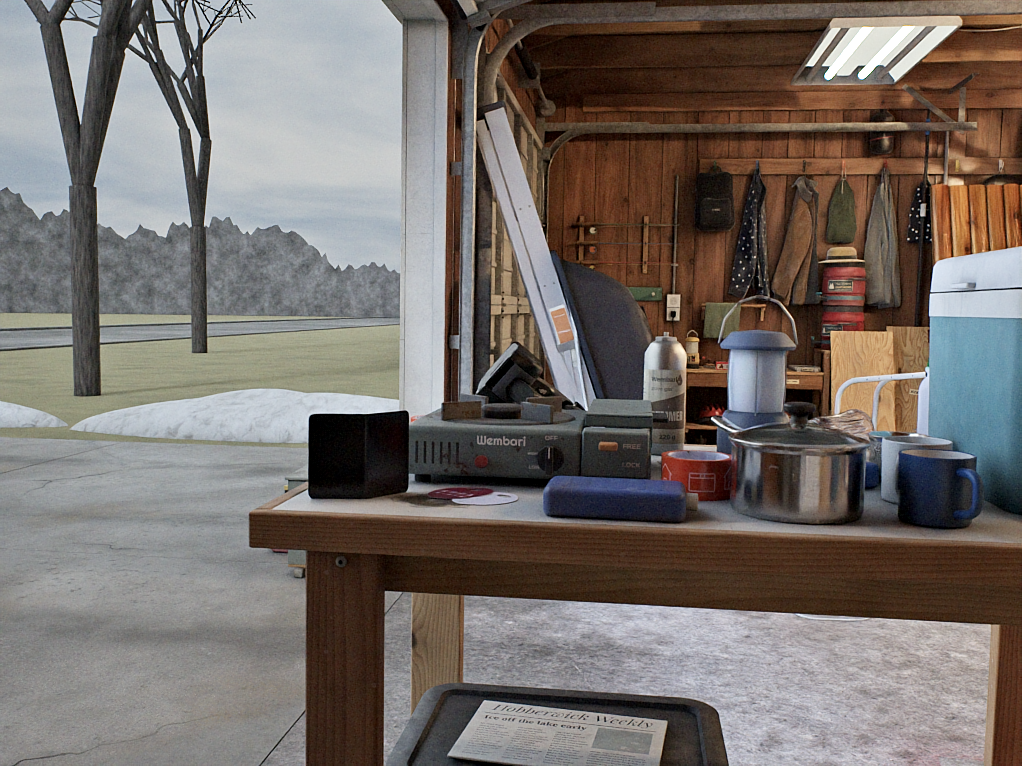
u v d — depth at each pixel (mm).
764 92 6598
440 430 1304
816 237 6512
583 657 3078
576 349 3738
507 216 3748
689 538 1056
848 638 3299
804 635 3322
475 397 1478
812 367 6365
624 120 6750
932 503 1091
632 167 6766
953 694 2829
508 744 1413
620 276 6830
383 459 1222
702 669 2993
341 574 1163
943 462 1083
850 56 5487
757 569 1049
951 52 5727
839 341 6287
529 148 5925
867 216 6588
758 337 1494
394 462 1236
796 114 6599
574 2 5250
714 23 5164
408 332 3703
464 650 3123
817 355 6630
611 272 6836
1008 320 1180
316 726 1181
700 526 1084
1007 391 1183
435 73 3619
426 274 3678
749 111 6638
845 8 3869
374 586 1159
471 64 3662
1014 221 6249
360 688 1170
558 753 1387
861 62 5773
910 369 6404
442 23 3593
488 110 3749
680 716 1543
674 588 1150
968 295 1322
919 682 2916
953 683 2913
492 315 4702
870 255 6504
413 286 3688
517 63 5574
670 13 3957
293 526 1114
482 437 1297
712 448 1697
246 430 7760
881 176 6558
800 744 2486
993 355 1230
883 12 3852
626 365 3713
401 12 3524
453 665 1738
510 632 3303
